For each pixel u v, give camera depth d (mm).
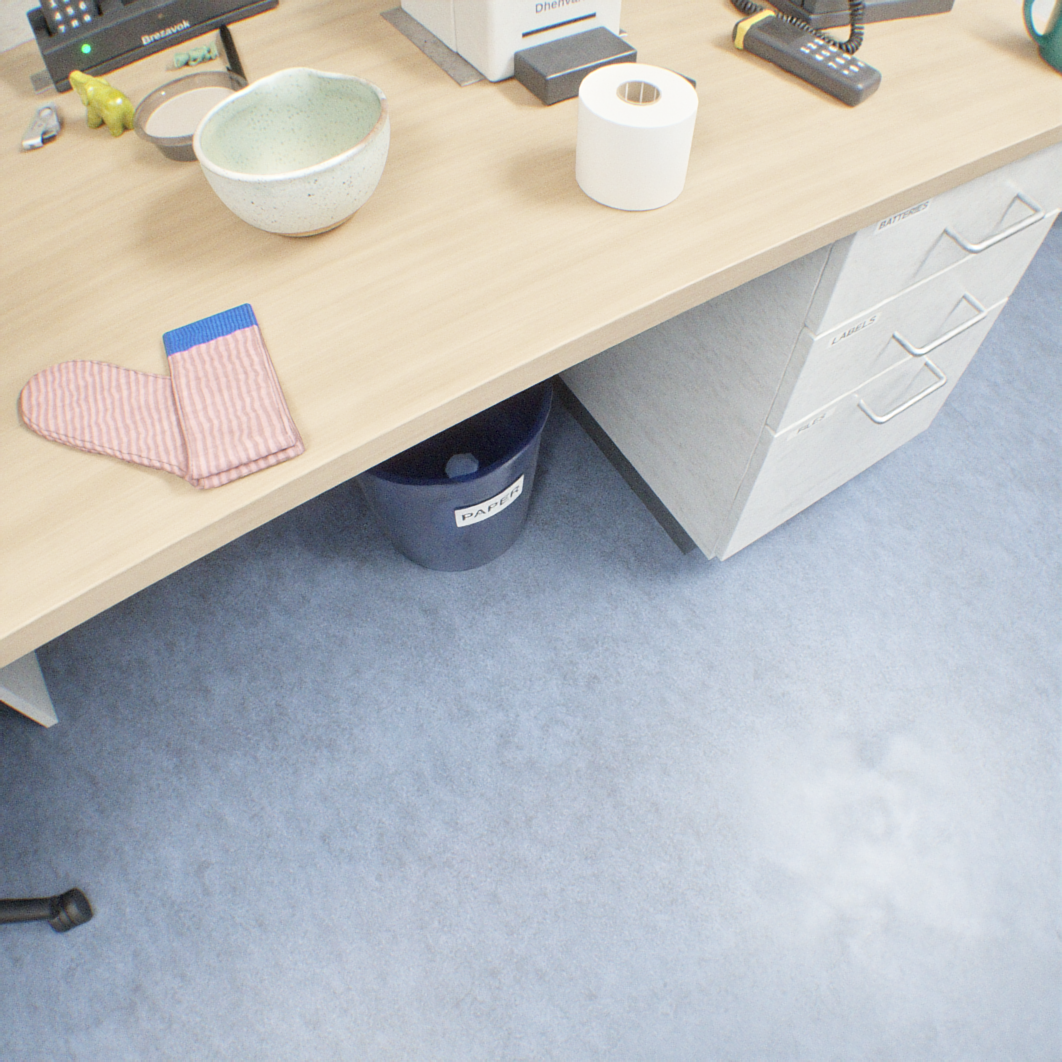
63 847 1044
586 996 977
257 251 555
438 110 635
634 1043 947
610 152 535
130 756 1114
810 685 1182
